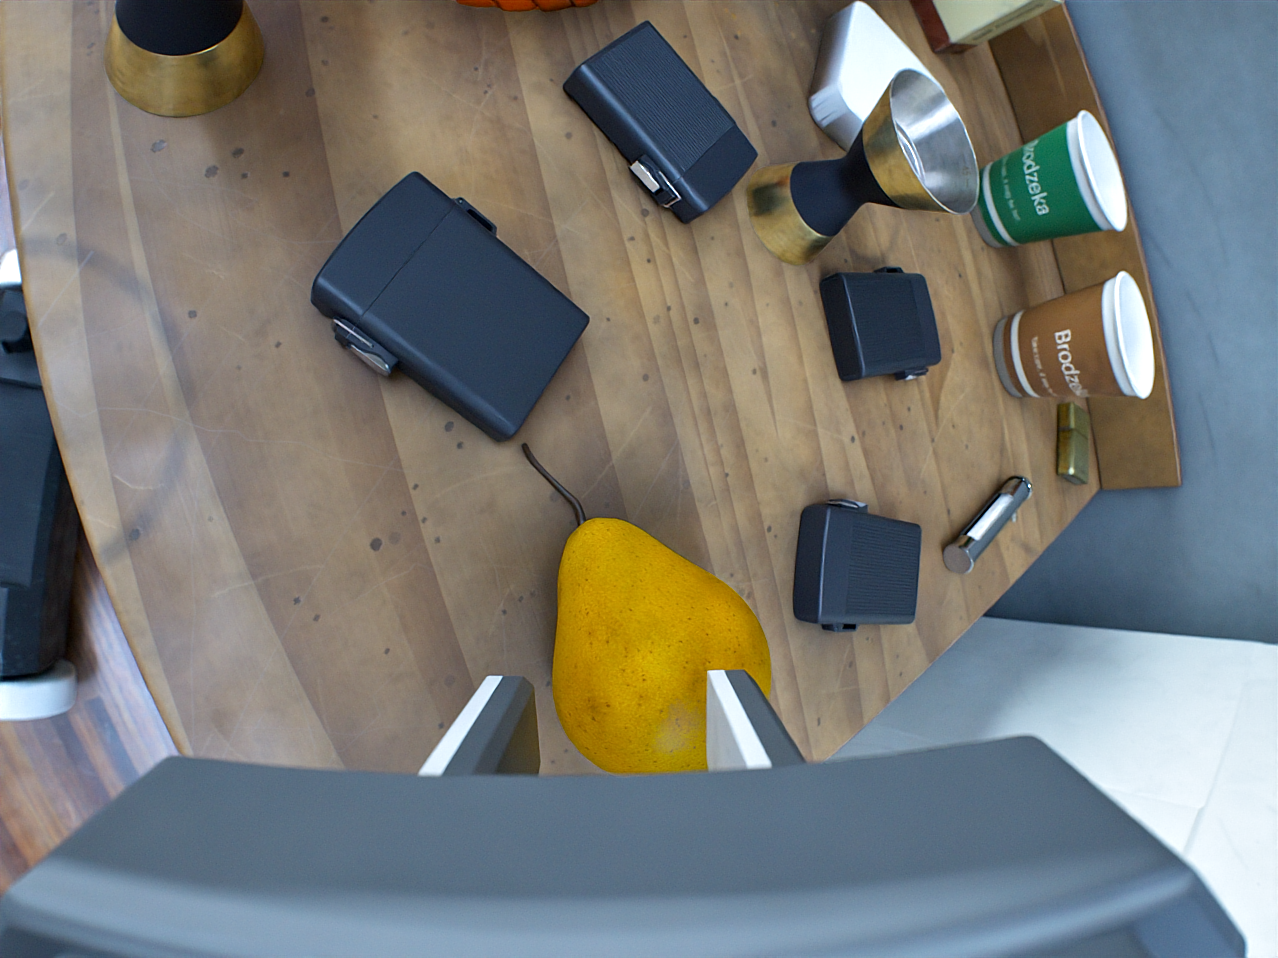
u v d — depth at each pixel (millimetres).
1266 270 330
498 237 188
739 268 245
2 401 533
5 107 104
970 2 320
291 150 151
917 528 282
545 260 197
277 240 150
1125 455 451
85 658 708
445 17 176
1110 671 410
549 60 198
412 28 170
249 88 143
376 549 165
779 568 251
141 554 130
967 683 470
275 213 149
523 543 191
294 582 152
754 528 244
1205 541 422
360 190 163
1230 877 214
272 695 147
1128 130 371
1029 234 345
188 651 135
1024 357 346
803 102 275
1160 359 405
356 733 159
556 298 182
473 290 167
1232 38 287
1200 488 415
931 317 297
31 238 112
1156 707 352
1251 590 398
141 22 105
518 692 106
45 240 114
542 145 197
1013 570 372
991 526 324
